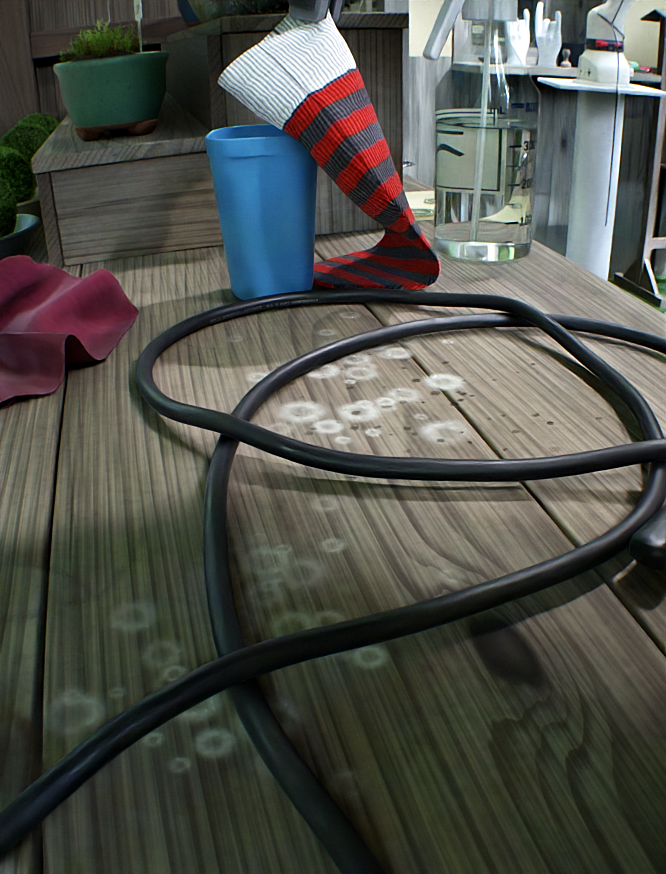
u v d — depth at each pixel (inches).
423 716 7.18
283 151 14.96
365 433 12.01
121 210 20.42
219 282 18.81
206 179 20.65
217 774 6.61
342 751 6.84
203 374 14.07
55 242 20.25
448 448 11.56
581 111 81.64
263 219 15.84
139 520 10.11
